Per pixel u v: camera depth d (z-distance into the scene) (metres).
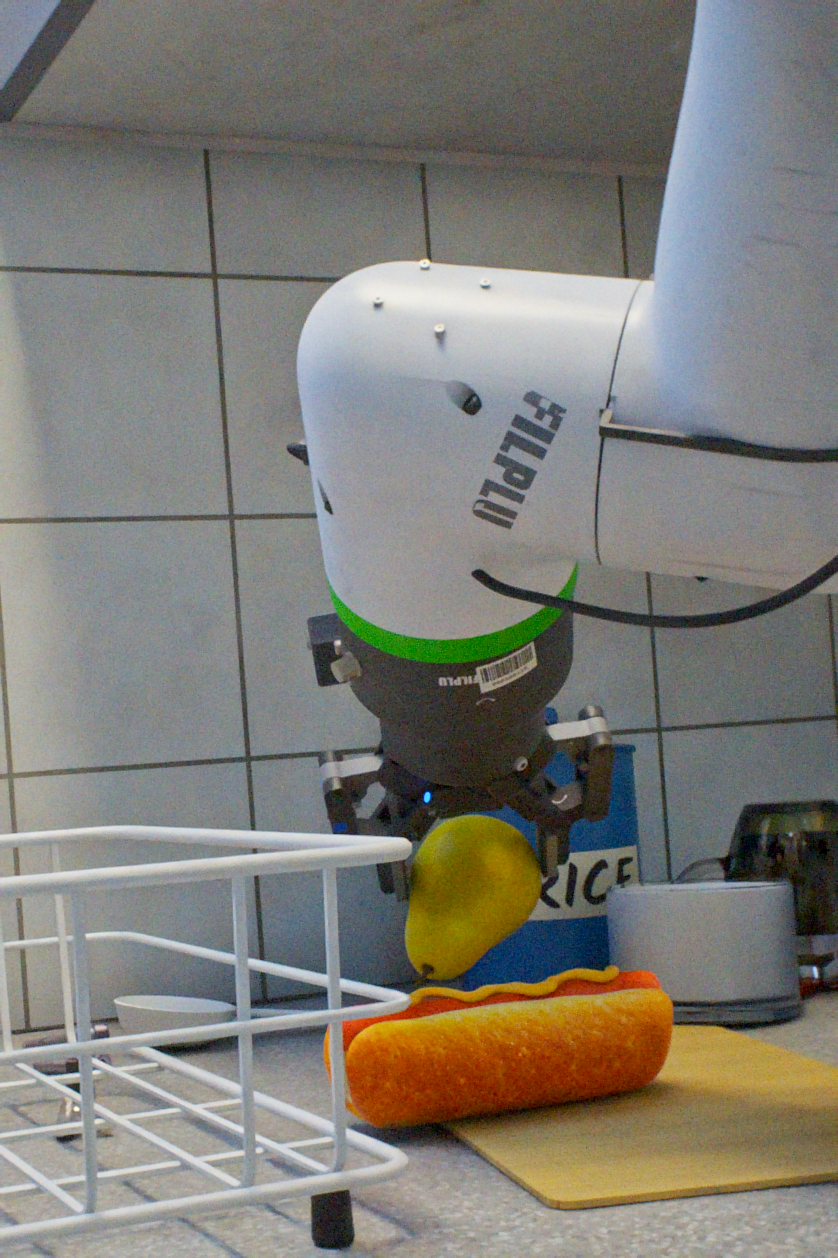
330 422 0.653
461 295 0.641
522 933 1.007
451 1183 0.629
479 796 0.851
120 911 1.073
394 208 1.157
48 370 1.069
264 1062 0.897
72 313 1.075
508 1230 0.565
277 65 1.009
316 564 1.128
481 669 0.724
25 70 0.991
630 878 1.020
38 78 1.003
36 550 1.062
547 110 1.112
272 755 1.113
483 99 1.085
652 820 1.212
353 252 1.145
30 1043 0.970
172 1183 0.657
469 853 0.889
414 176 1.163
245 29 0.955
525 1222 0.572
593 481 0.621
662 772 1.216
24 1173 0.592
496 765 0.794
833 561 0.572
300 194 1.133
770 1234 0.541
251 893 1.104
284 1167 0.670
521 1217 0.579
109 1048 0.522
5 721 1.052
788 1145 0.637
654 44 1.016
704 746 1.229
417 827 0.857
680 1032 0.882
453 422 0.630
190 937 1.089
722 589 1.239
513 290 0.639
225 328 1.111
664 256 0.585
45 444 1.066
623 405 0.611
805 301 0.547
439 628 0.703
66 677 1.066
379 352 0.638
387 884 0.905
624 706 1.207
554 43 1.004
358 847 0.551
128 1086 0.857
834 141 0.515
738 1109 0.700
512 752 0.793
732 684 1.240
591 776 0.847
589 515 0.630
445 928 0.869
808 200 0.528
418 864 0.906
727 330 0.567
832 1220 0.551
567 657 0.761
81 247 1.079
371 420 0.641
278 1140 0.717
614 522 0.629
